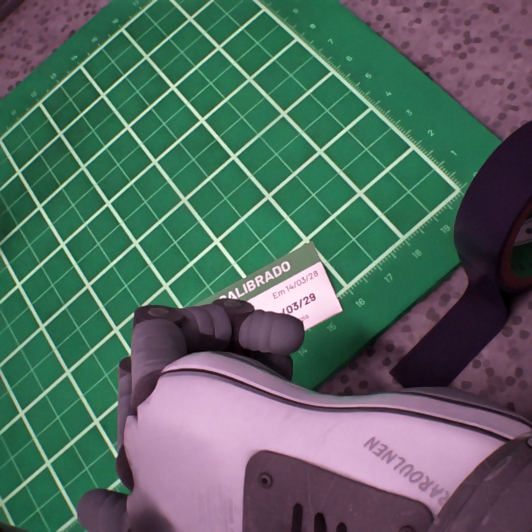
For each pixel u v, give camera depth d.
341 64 0.363
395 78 0.350
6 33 0.460
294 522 0.178
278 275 0.336
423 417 0.174
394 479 0.169
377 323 0.315
